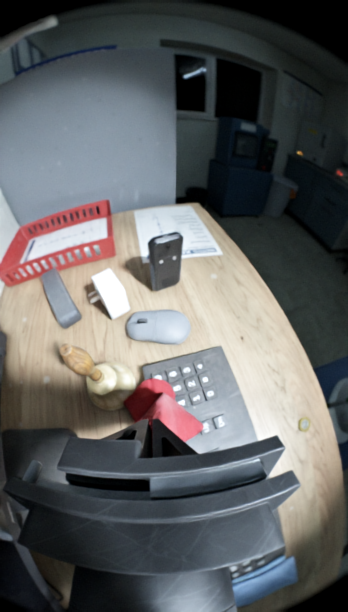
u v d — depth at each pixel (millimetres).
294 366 280
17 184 405
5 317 372
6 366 304
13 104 173
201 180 1838
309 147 1125
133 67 184
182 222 529
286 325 326
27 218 523
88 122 320
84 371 174
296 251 1572
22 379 291
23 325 356
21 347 327
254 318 339
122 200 585
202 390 263
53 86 178
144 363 305
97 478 53
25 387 283
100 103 275
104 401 254
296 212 1831
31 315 370
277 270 1412
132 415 246
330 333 1055
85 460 53
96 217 569
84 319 357
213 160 1525
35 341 334
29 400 270
